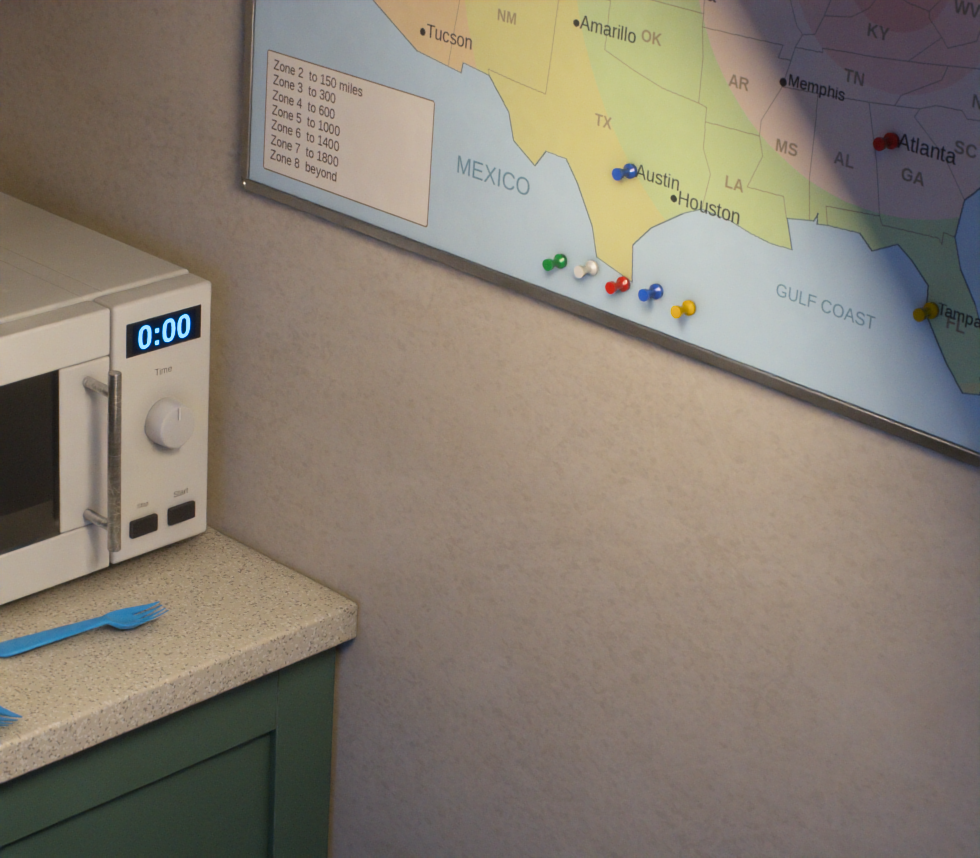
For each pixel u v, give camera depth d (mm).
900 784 1730
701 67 1681
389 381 2008
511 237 1852
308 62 1964
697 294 1736
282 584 2121
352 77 1932
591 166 1777
